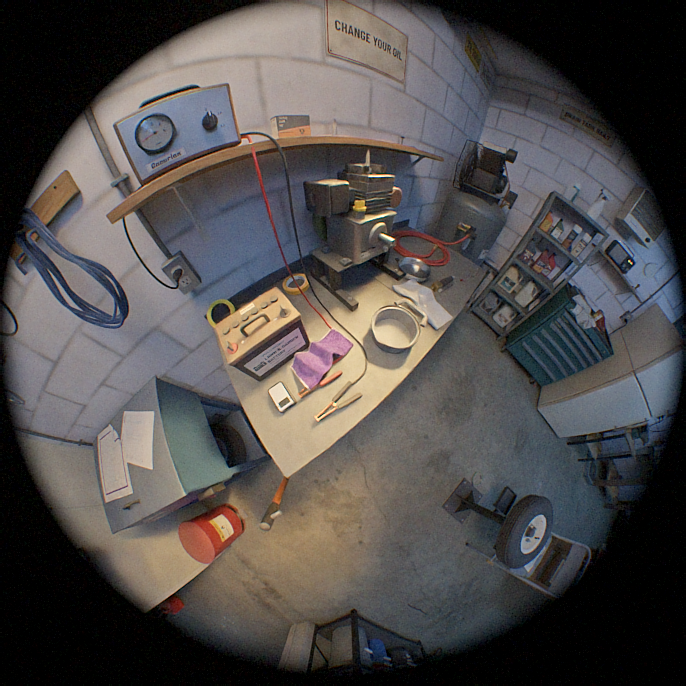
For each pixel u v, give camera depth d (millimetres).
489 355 1375
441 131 450
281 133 213
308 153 341
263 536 626
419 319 535
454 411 1128
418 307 487
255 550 541
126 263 204
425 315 471
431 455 966
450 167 729
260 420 372
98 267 127
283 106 186
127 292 241
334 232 451
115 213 77
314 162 376
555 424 786
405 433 1072
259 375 400
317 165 390
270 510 307
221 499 743
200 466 369
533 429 911
